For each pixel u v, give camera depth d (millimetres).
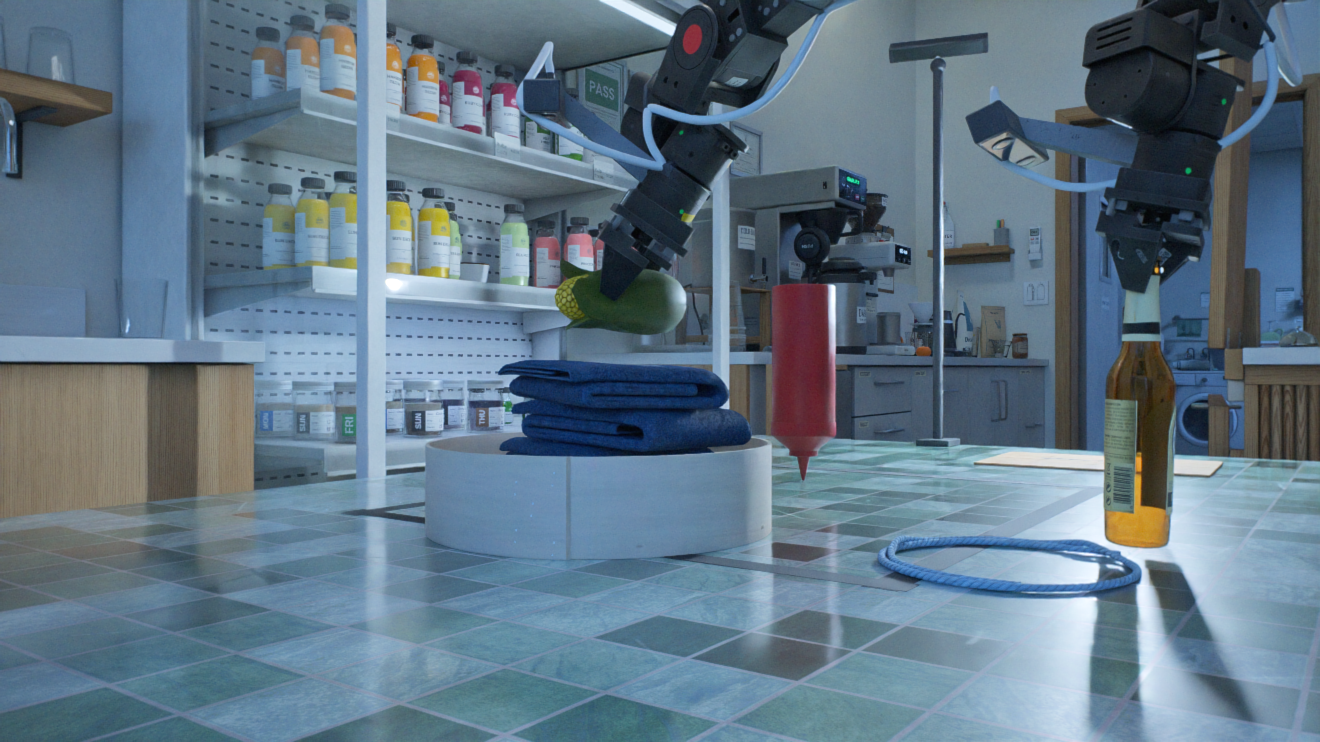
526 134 2177
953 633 522
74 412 1234
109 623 540
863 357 2923
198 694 424
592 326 850
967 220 4953
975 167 4930
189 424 1357
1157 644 501
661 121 871
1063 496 1073
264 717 396
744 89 859
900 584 637
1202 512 956
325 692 426
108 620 547
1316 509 977
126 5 1767
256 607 576
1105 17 4587
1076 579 654
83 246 1750
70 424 1230
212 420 1384
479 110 1884
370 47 1390
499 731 381
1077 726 387
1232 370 1825
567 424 802
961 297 4359
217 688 431
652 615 559
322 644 500
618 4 1977
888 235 4732
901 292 4913
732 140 838
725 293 2180
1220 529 856
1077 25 4657
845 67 4398
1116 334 5450
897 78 4904
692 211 856
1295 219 8364
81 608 573
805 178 3279
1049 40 4729
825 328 1191
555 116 824
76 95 1577
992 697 421
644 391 762
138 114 1742
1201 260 8766
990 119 790
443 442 897
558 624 539
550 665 465
